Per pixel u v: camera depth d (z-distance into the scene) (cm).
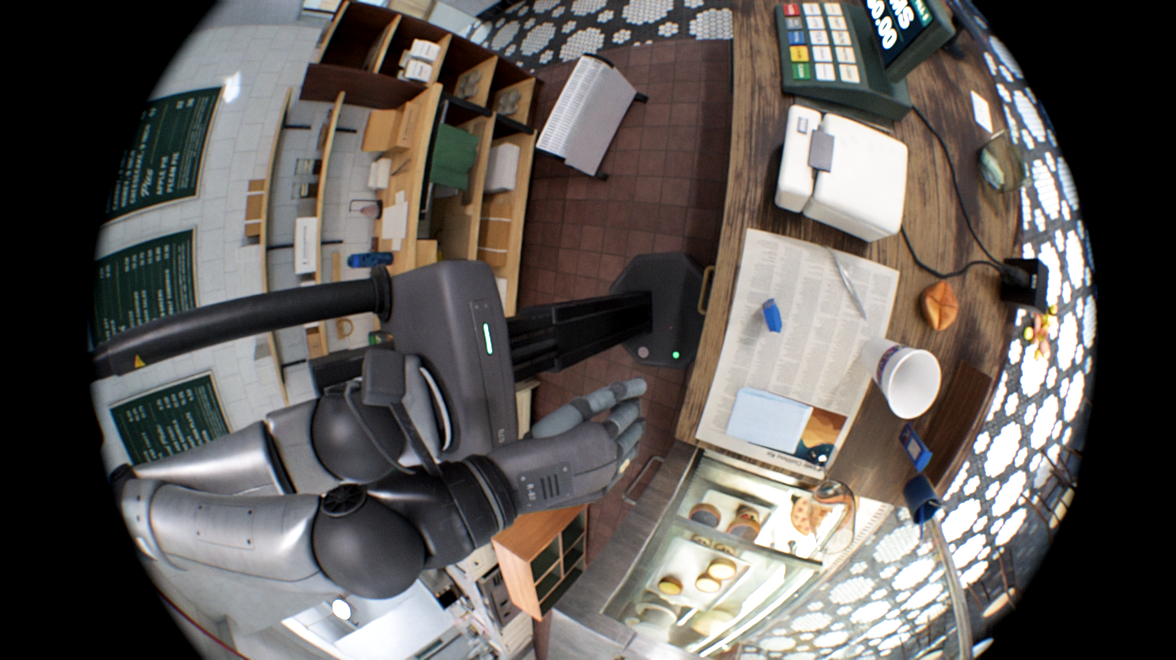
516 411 35.1
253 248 64.4
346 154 103.1
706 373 53.1
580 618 24.1
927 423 28.6
